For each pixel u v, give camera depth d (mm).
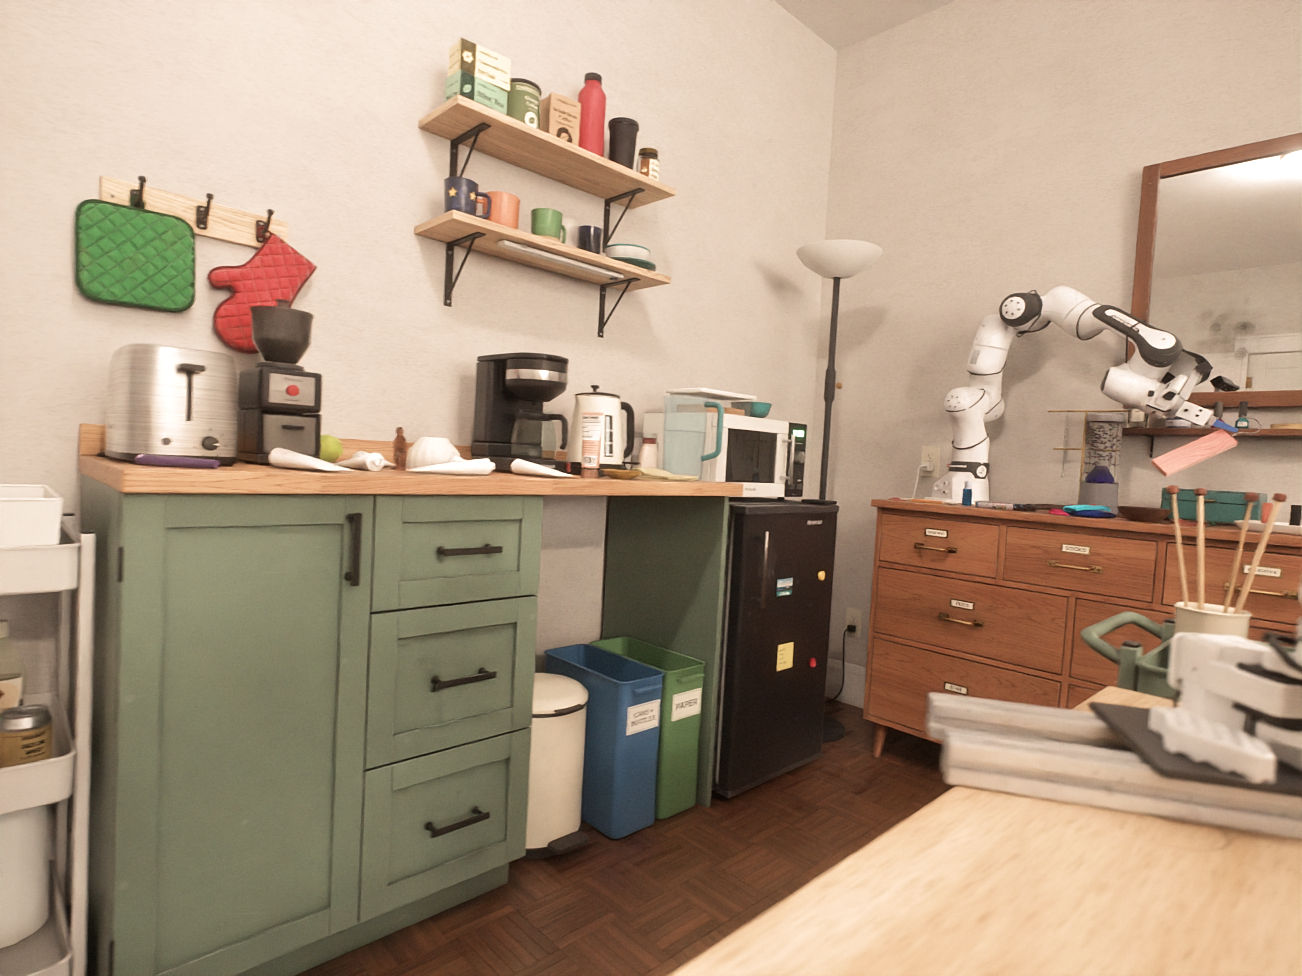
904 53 2772
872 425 2855
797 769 2245
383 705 1278
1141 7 2211
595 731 1820
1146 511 1822
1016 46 2475
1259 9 2009
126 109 1373
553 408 2116
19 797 1028
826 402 2547
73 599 1296
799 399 2978
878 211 2845
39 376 1313
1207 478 2083
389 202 1736
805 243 2930
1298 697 443
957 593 2144
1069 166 2352
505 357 1695
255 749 1143
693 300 2496
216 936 1123
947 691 2163
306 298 1621
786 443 2250
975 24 2577
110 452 1186
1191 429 2027
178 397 1135
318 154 1617
